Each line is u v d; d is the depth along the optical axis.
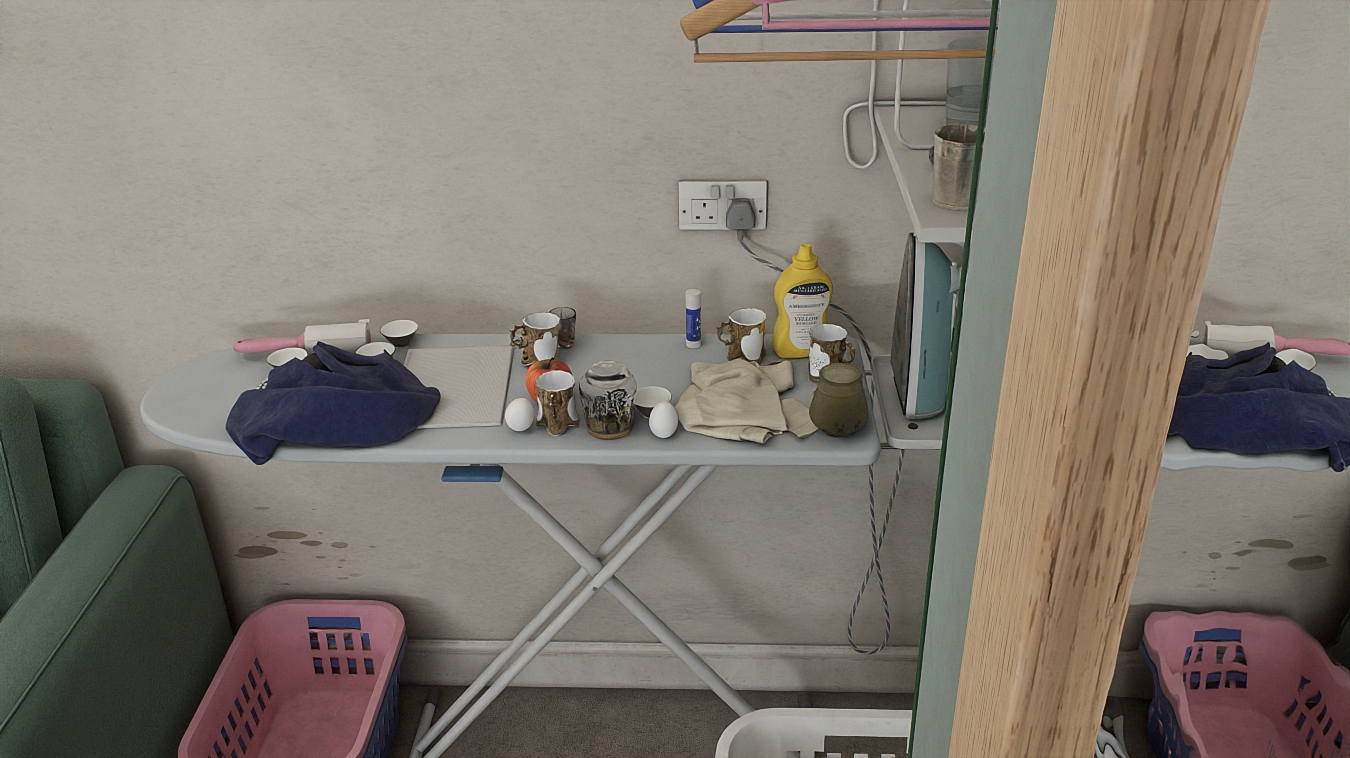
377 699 2.158
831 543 2.304
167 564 2.101
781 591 2.371
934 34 1.800
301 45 1.853
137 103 1.914
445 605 2.430
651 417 1.708
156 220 2.018
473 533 2.331
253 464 2.270
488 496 2.284
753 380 1.812
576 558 2.021
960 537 0.551
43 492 2.017
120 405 2.215
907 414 1.791
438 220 1.994
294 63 1.868
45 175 1.985
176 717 2.137
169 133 1.937
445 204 1.978
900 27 1.058
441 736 2.401
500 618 2.441
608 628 2.442
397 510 2.311
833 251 1.990
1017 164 0.447
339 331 1.940
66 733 1.784
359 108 1.901
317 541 2.358
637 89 1.864
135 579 1.990
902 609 2.380
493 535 2.332
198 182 1.979
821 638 2.429
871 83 1.818
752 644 2.441
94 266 2.068
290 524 2.341
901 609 2.380
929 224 1.433
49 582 1.899
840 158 1.906
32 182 1.993
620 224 1.982
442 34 1.834
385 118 1.907
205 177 1.974
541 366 1.799
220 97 1.902
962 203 1.462
